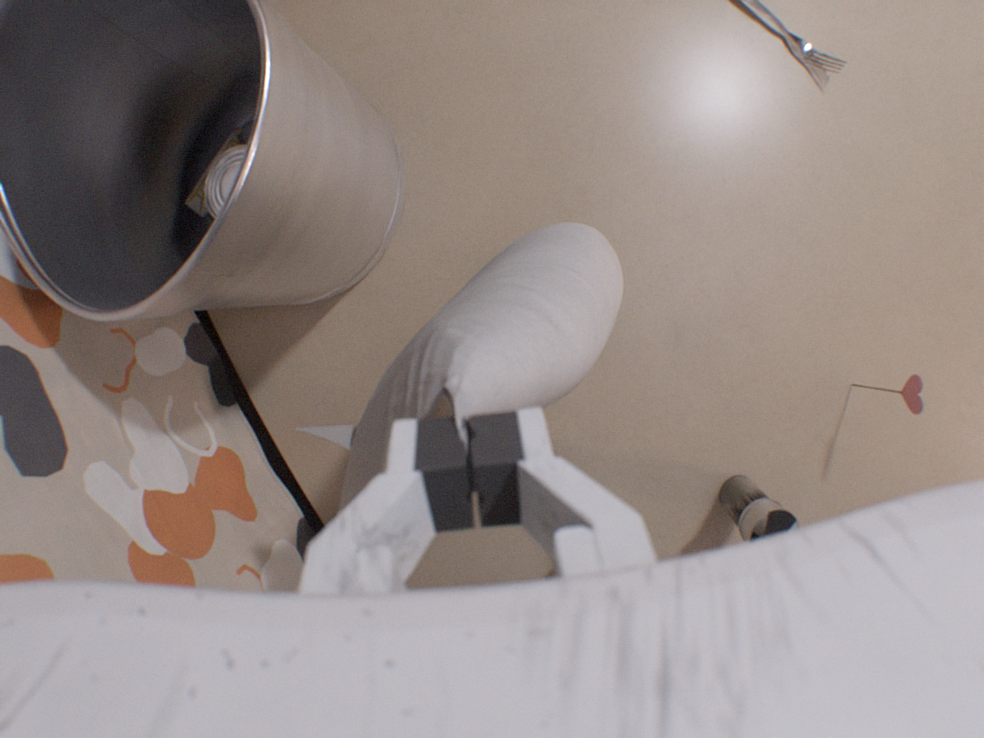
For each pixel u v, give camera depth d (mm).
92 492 318
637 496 525
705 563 58
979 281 443
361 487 144
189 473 438
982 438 464
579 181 490
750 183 468
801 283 474
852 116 439
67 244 310
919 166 436
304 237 344
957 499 57
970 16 412
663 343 502
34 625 51
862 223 455
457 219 510
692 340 497
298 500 1384
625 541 71
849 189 452
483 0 473
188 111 419
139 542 340
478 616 55
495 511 96
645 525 528
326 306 538
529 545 547
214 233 243
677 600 53
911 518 56
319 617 55
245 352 558
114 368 393
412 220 515
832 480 495
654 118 472
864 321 469
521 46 477
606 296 275
